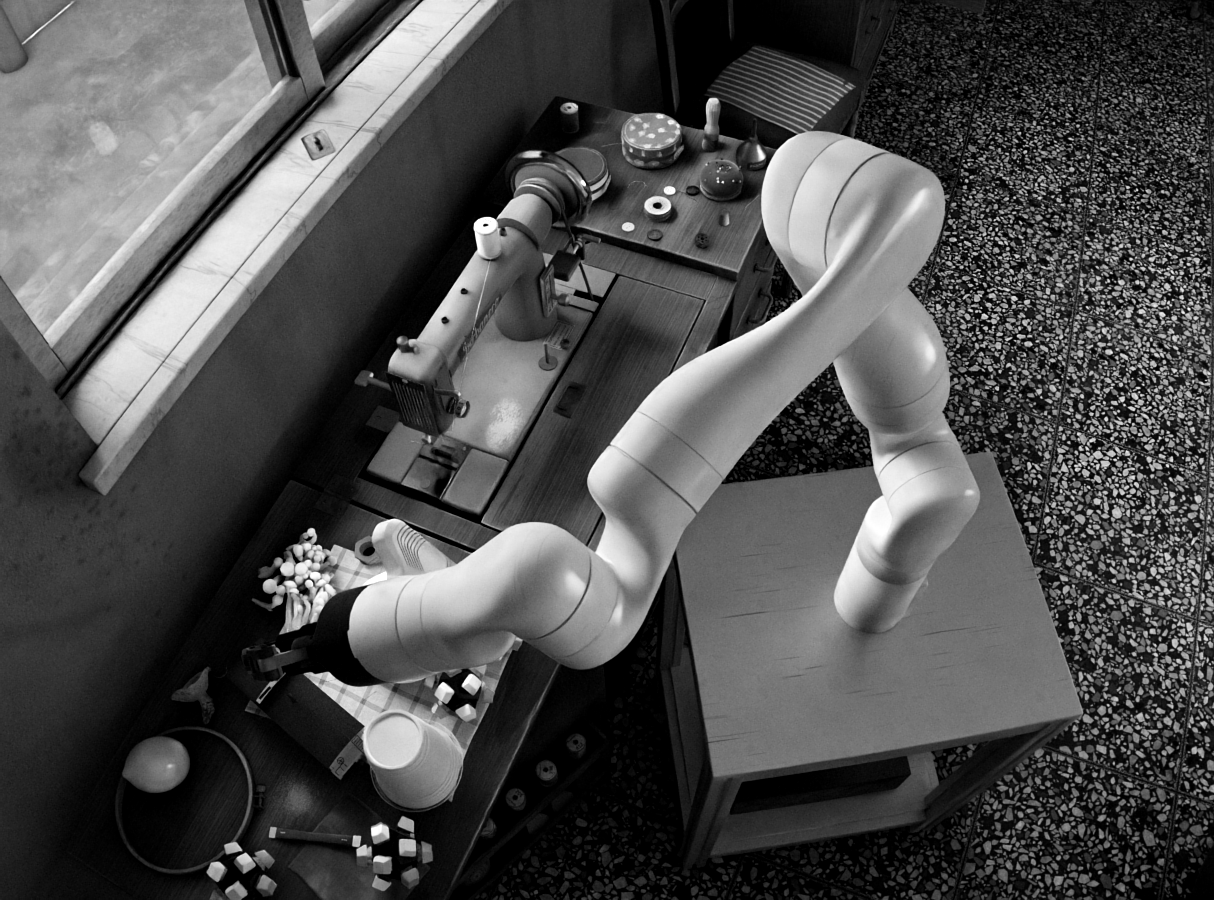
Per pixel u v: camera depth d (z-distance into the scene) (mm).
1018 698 1098
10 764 969
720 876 1663
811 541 1232
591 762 1398
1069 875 1616
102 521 1021
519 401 1327
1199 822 1647
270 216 1165
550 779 1358
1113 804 1683
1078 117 2841
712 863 1677
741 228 1483
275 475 1345
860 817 1570
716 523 1253
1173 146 2762
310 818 1023
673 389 578
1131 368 2269
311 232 1237
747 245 1461
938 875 1638
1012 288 2429
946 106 2870
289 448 1358
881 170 565
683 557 1227
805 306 564
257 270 1112
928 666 1129
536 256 1276
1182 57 3049
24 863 1028
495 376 1353
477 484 1255
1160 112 2862
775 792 1507
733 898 1639
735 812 1569
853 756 1074
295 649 694
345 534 1227
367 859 955
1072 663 1852
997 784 1725
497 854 1469
